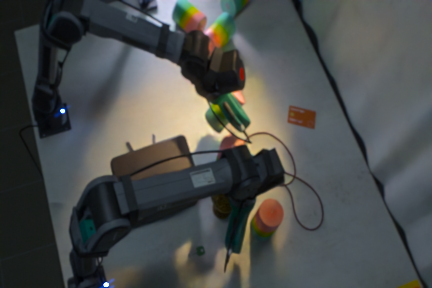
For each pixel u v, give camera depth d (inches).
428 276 39.59
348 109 45.67
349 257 40.98
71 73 47.13
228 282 40.12
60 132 44.73
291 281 40.21
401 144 38.50
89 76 47.03
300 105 46.15
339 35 44.01
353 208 42.54
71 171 43.48
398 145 38.89
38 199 76.57
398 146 38.93
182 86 46.75
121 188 25.00
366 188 43.22
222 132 45.04
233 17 49.74
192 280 40.14
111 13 30.48
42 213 75.76
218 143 44.63
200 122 45.38
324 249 41.20
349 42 42.86
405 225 41.43
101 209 24.42
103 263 40.56
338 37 44.26
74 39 31.18
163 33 31.08
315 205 42.60
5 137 80.36
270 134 44.83
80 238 26.16
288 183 42.91
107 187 24.84
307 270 40.55
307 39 48.87
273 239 41.46
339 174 43.67
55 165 43.67
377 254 41.10
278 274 40.40
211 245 41.21
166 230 41.63
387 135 40.60
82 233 27.20
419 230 39.69
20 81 84.22
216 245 41.22
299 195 42.91
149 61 47.72
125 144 44.49
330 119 45.65
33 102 39.97
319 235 41.63
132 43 31.32
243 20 49.62
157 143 40.68
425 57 33.93
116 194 24.81
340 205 42.62
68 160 43.86
